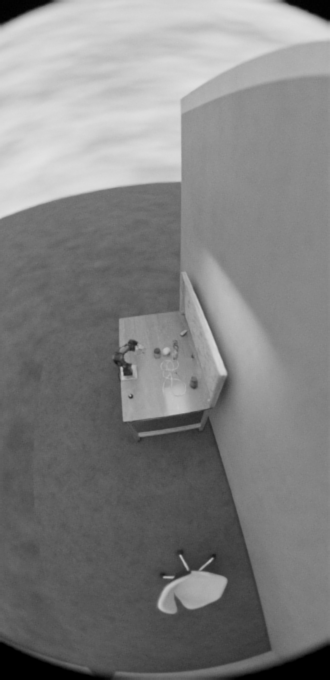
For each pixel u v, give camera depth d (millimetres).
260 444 1288
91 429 2547
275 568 854
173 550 1534
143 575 1297
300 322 816
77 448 2360
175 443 2436
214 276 1749
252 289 1183
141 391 2072
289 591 561
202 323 1849
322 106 293
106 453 2340
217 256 1599
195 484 2081
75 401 2814
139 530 1706
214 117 956
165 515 1836
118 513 1838
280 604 558
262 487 1248
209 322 2100
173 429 2358
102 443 2426
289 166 606
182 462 2271
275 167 686
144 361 2313
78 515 1773
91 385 2995
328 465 636
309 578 465
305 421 820
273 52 235
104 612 829
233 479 1892
